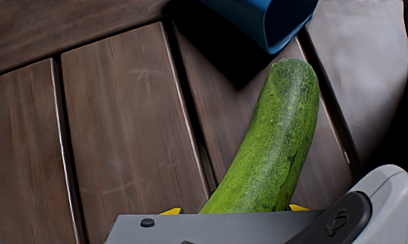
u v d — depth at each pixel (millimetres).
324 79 330
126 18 374
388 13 340
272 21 349
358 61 329
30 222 322
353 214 107
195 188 313
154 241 189
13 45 385
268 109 286
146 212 312
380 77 321
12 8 402
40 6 396
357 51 332
